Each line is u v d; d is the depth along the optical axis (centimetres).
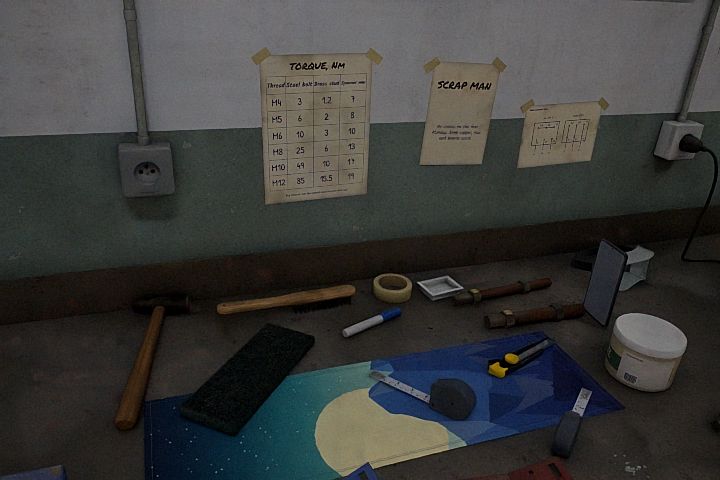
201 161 105.5
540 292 124.5
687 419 91.6
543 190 135.4
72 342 99.9
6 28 87.0
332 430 84.9
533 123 126.1
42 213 100.2
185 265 109.7
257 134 106.8
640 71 129.8
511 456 82.6
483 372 98.9
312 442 82.7
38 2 86.9
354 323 110.0
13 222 99.3
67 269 106.0
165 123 100.6
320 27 102.3
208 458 79.0
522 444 84.8
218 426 82.8
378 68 109.1
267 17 98.6
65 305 105.2
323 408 88.9
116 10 90.7
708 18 128.4
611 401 94.3
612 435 87.5
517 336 109.1
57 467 61.4
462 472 79.5
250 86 102.6
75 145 97.3
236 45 98.9
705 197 155.1
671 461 83.6
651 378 95.7
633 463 82.8
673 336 97.0
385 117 113.9
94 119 96.5
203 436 82.4
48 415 84.5
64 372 92.9
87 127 96.7
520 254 137.1
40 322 104.5
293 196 114.6
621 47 125.3
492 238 132.1
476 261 133.5
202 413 83.8
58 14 88.4
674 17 126.5
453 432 85.9
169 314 109.0
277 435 83.5
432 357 101.8
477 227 133.6
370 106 111.7
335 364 98.7
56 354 96.8
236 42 98.7
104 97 95.5
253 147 107.7
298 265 118.0
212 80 100.1
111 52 93.0
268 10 98.2
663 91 134.5
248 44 99.5
